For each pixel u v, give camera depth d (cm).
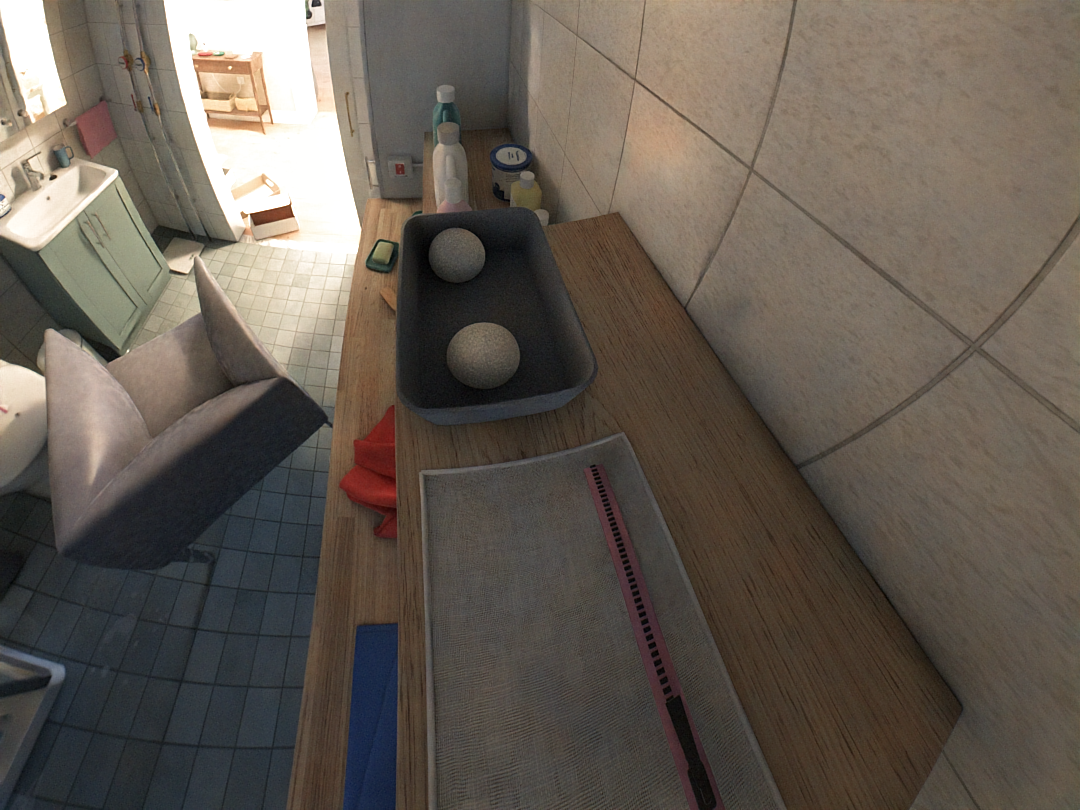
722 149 26.3
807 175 17.4
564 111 66.7
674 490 8.6
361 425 38.4
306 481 42.6
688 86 31.8
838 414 7.5
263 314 114.0
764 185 21.1
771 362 14.4
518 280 31.7
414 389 17.0
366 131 159.2
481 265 30.6
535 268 32.1
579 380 18.1
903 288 8.2
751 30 24.2
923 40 10.8
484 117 122.9
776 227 18.9
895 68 12.4
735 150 24.8
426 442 13.6
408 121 117.6
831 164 15.8
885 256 10.1
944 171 8.4
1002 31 6.5
